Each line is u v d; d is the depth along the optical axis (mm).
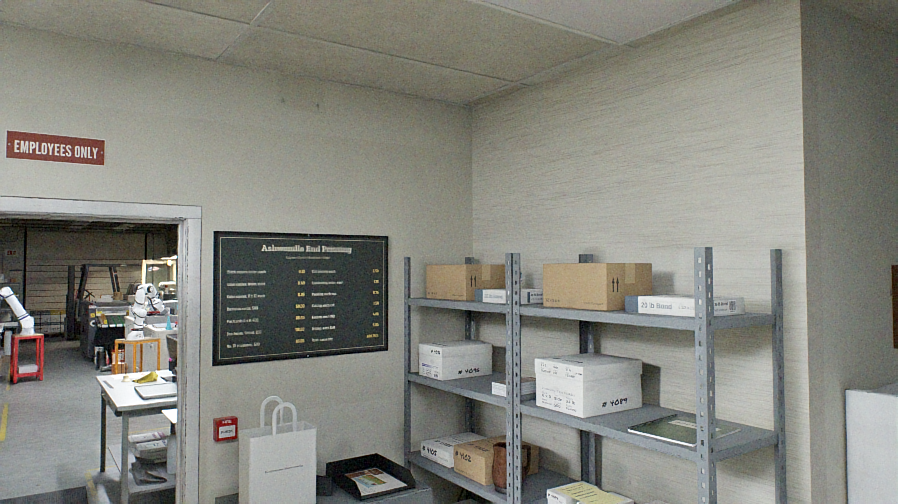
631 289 2136
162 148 2444
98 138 2319
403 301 3045
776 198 1971
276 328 2668
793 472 1914
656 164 2347
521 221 2976
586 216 2634
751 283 2034
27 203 2188
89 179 2299
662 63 2332
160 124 2442
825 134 1990
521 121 2989
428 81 2868
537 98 2898
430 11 2085
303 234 2750
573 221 2696
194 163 2510
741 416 2055
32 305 17465
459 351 2839
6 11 2074
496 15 2120
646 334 2372
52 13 2092
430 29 2242
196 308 2498
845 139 2069
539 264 2868
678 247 2262
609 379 2156
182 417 2484
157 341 8081
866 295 2125
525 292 2472
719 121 2137
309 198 2784
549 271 2296
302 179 2768
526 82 2888
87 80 2304
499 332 3099
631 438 1878
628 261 2448
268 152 2684
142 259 19129
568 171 2725
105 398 5392
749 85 2051
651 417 2088
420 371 2930
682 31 2264
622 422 2021
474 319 3196
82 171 2287
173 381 5214
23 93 2191
